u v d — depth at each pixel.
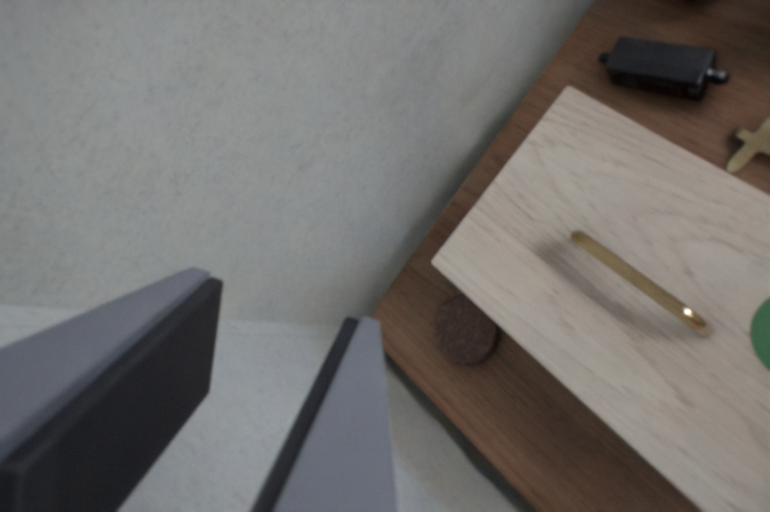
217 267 0.439
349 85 0.419
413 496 0.424
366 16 0.392
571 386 0.359
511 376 0.500
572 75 0.520
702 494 0.314
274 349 0.490
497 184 0.410
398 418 0.521
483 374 0.514
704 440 0.318
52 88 0.285
